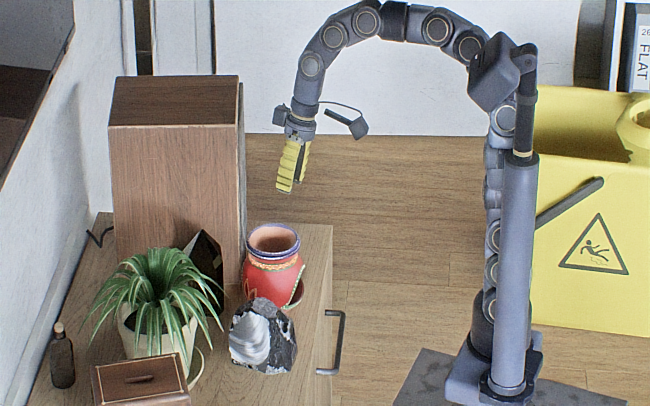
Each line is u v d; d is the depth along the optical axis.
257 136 4.514
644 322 3.731
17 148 2.274
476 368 2.557
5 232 2.456
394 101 4.447
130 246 2.768
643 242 3.627
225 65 4.410
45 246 2.705
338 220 4.166
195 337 2.693
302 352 2.660
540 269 3.718
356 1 4.310
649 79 4.292
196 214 2.742
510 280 2.397
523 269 2.388
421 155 4.430
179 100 2.731
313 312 2.751
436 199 4.248
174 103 2.723
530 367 2.547
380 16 2.420
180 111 2.701
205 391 2.578
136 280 2.467
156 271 2.544
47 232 2.715
